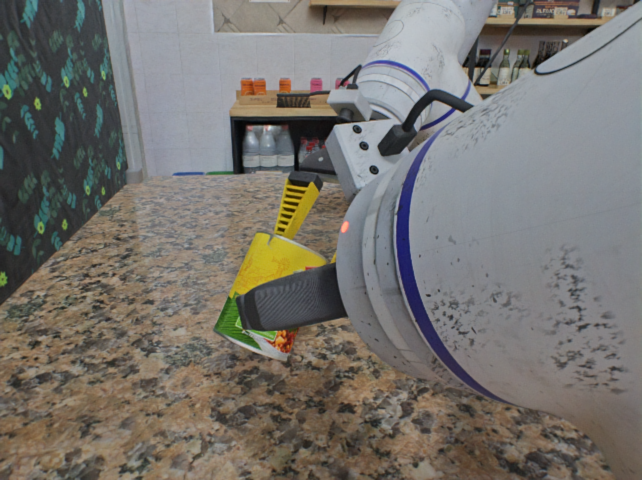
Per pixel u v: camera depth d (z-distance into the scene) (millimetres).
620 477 107
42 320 624
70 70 919
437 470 407
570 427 454
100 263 789
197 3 2316
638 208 71
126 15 2308
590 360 88
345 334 599
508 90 115
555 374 98
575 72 90
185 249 846
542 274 89
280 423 456
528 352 101
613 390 88
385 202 149
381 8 2402
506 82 2298
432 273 120
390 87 502
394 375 524
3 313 640
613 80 79
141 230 932
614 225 74
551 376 100
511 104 106
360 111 473
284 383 511
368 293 156
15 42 721
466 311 112
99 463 411
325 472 404
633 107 73
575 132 83
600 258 77
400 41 527
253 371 529
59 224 849
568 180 82
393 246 138
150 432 444
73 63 934
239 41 2402
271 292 225
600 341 83
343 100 467
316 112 2126
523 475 402
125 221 980
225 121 2553
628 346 79
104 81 1107
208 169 2649
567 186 82
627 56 78
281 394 494
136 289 706
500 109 110
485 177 103
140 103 2476
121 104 1202
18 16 733
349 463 413
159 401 483
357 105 465
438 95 183
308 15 2384
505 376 114
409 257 128
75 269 768
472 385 134
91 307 656
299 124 2587
